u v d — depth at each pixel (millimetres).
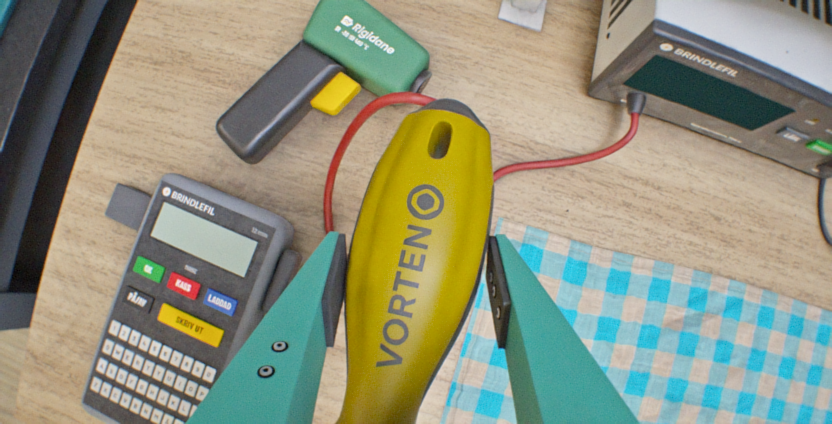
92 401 346
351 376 137
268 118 397
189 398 352
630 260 436
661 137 453
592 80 440
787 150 418
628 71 381
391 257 134
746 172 455
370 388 132
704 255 442
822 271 448
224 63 438
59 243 410
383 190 143
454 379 415
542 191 440
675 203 446
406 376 133
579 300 429
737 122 401
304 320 114
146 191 420
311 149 433
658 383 424
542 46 457
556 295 428
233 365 100
